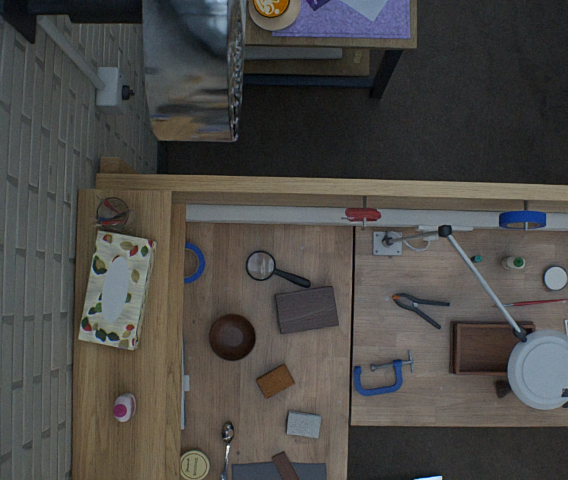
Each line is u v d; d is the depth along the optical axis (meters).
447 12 3.999
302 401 3.014
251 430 3.009
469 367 3.010
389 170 3.965
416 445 3.907
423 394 3.014
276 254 3.037
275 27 3.085
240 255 3.037
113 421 2.247
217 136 1.580
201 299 3.030
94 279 2.189
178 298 2.581
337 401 3.013
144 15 1.402
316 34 3.100
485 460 3.903
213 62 1.435
